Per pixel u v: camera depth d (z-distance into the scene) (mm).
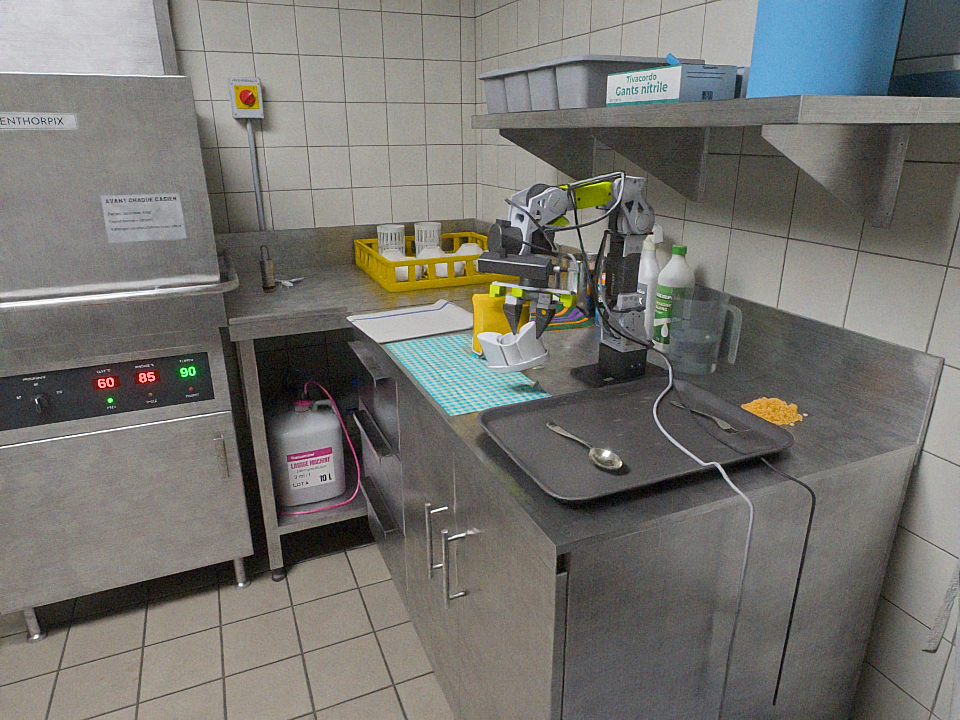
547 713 906
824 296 1193
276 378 2548
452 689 1378
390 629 1855
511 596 973
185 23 2065
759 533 957
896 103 862
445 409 1191
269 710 1598
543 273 1044
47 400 1586
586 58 1243
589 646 882
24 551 1690
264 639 1821
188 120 1515
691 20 1405
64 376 1598
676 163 1404
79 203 1480
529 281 1163
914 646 1124
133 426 1703
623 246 1230
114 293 1518
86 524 1732
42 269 1491
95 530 1747
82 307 1548
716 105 928
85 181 1471
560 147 1771
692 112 974
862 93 891
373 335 1600
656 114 1050
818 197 1176
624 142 1336
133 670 1719
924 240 1012
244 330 1736
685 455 1012
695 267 1502
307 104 2283
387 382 1542
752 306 1342
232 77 2104
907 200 1028
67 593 1770
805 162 960
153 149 1505
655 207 1605
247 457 2602
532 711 958
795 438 1073
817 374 1217
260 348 2485
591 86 1283
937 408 1030
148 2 1941
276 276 2304
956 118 919
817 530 1015
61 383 1601
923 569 1089
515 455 982
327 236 2442
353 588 2024
